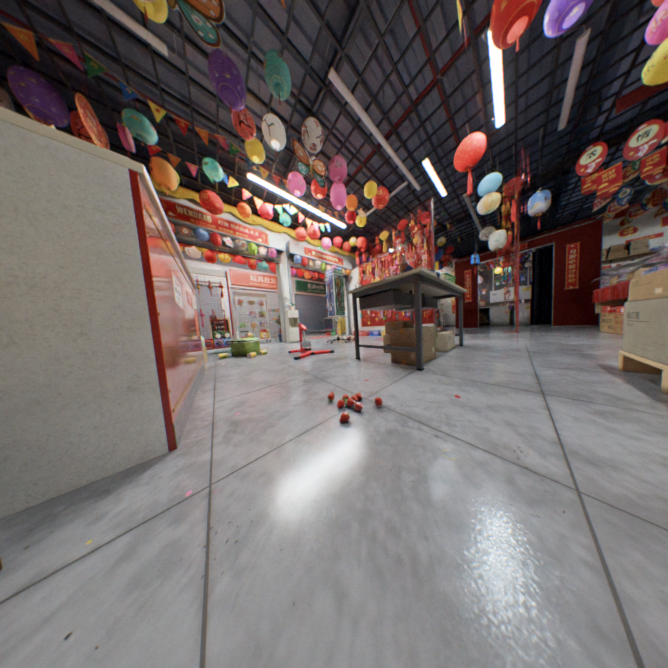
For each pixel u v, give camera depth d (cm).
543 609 19.2
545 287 408.7
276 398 83.4
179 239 287.5
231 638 18.7
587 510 28.5
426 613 19.4
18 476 34.4
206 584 22.8
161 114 178.5
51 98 130.6
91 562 25.8
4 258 33.4
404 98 264.0
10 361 33.8
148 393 46.6
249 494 35.0
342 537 26.9
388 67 230.9
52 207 36.8
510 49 222.0
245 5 178.3
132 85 229.5
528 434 47.3
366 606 20.2
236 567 24.3
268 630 19.0
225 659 17.5
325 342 368.0
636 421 49.8
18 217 34.3
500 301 625.3
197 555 25.9
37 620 20.7
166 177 193.0
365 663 16.8
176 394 57.2
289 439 51.7
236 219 348.5
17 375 34.3
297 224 415.9
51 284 36.8
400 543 25.7
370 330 502.8
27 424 35.0
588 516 27.6
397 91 255.5
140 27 136.7
